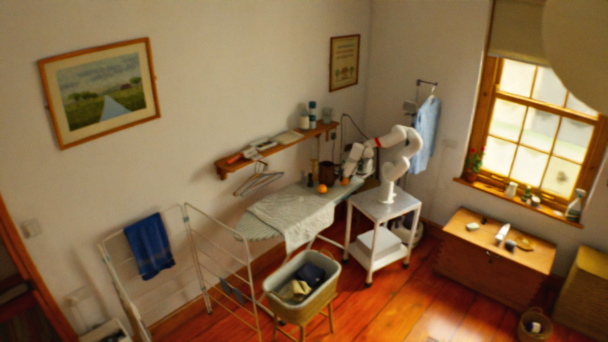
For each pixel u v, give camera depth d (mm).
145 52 1618
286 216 2231
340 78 2924
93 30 1384
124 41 1513
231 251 2598
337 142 3214
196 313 2474
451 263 2735
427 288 2752
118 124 1634
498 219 2814
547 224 2512
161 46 1680
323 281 2163
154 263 1946
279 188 2796
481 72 2555
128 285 1961
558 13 480
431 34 2660
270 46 2244
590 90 481
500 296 2497
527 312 2274
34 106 1285
